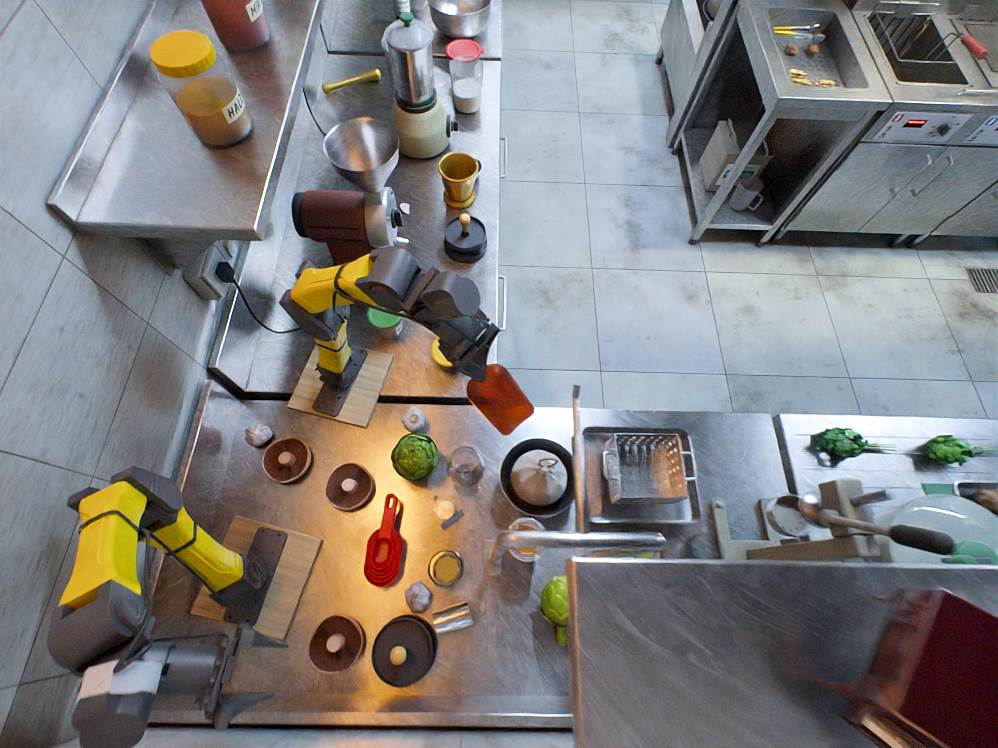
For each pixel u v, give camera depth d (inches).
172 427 38.86
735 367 88.70
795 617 17.37
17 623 26.16
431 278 27.02
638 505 44.81
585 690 16.26
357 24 73.17
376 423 47.42
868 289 96.76
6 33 24.72
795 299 95.26
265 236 51.85
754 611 17.41
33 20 26.16
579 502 25.10
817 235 102.11
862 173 81.45
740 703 16.24
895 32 79.75
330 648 38.18
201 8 37.29
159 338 37.02
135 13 33.63
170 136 31.64
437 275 26.76
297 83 34.45
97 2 30.37
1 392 24.96
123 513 26.24
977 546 36.01
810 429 48.46
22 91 25.65
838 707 16.28
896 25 78.74
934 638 13.90
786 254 99.79
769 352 90.20
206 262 40.31
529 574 42.20
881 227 93.40
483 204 59.29
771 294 95.58
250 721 32.44
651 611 17.31
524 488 41.63
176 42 27.49
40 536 27.40
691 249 99.61
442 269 55.17
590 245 99.31
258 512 43.65
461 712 33.16
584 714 15.98
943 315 94.72
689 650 16.85
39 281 26.92
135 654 22.27
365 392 48.15
